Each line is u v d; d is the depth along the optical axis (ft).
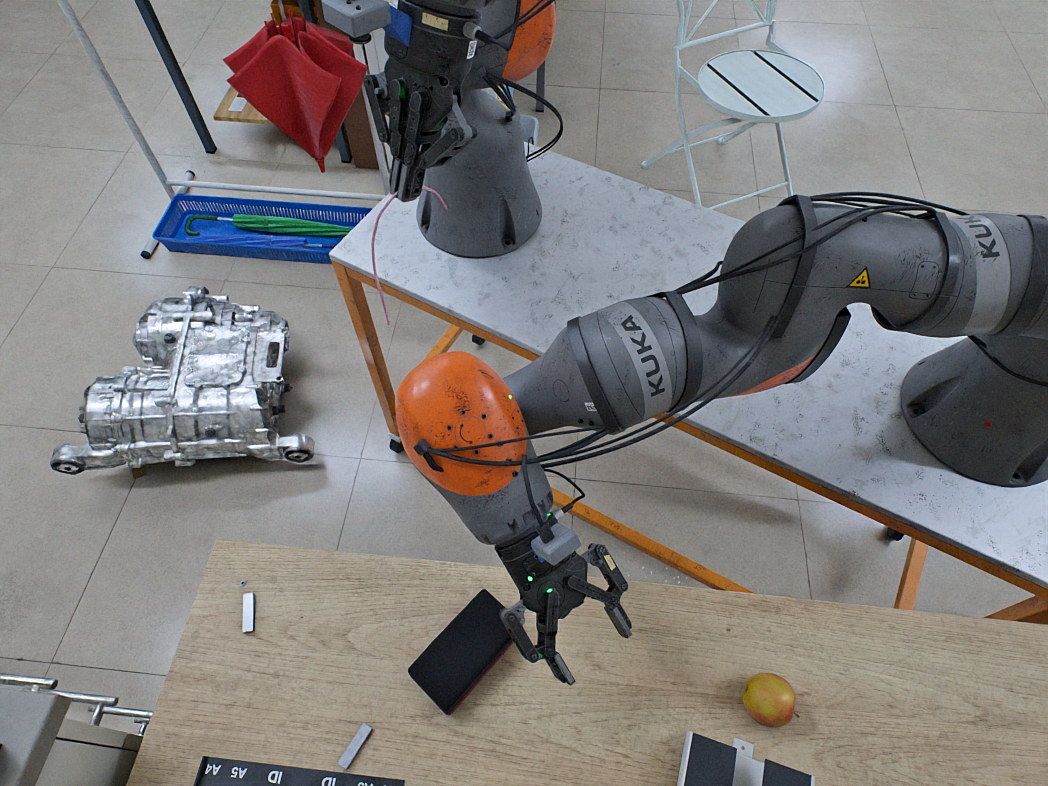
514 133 3.631
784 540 5.669
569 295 3.841
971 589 5.444
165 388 5.484
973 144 8.491
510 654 2.851
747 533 5.703
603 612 2.945
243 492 5.919
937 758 2.640
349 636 2.892
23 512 5.823
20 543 5.672
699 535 5.694
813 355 2.547
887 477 3.214
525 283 3.891
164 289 7.207
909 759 2.638
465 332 6.883
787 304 2.331
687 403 2.217
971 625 2.914
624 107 8.932
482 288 3.871
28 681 2.655
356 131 7.816
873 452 3.288
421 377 2.181
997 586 5.457
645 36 9.855
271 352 6.243
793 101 6.515
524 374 2.602
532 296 3.837
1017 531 3.067
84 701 3.061
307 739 2.679
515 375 2.628
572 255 4.011
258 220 7.528
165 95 9.090
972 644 2.871
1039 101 8.967
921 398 3.346
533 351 3.670
